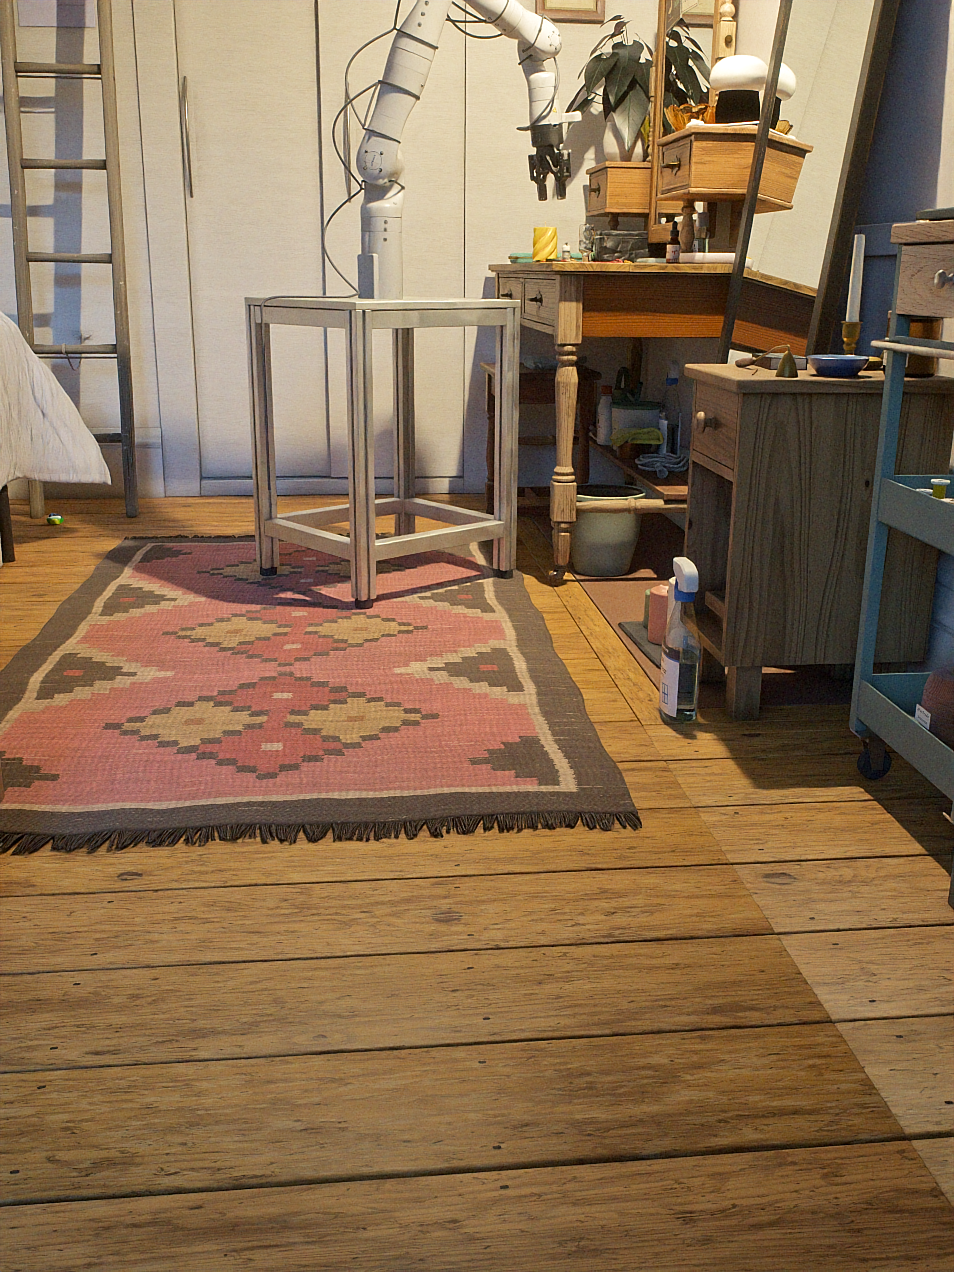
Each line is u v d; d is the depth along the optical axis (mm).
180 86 3593
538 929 1357
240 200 3704
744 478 1861
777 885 1460
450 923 1367
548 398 3258
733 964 1291
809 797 1706
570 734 1909
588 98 3694
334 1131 1035
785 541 1898
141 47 3508
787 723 1987
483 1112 1060
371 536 2561
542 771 1767
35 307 3686
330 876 1470
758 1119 1055
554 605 2674
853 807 1676
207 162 3662
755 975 1272
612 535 2871
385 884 1451
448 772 1760
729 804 1682
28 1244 911
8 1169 986
